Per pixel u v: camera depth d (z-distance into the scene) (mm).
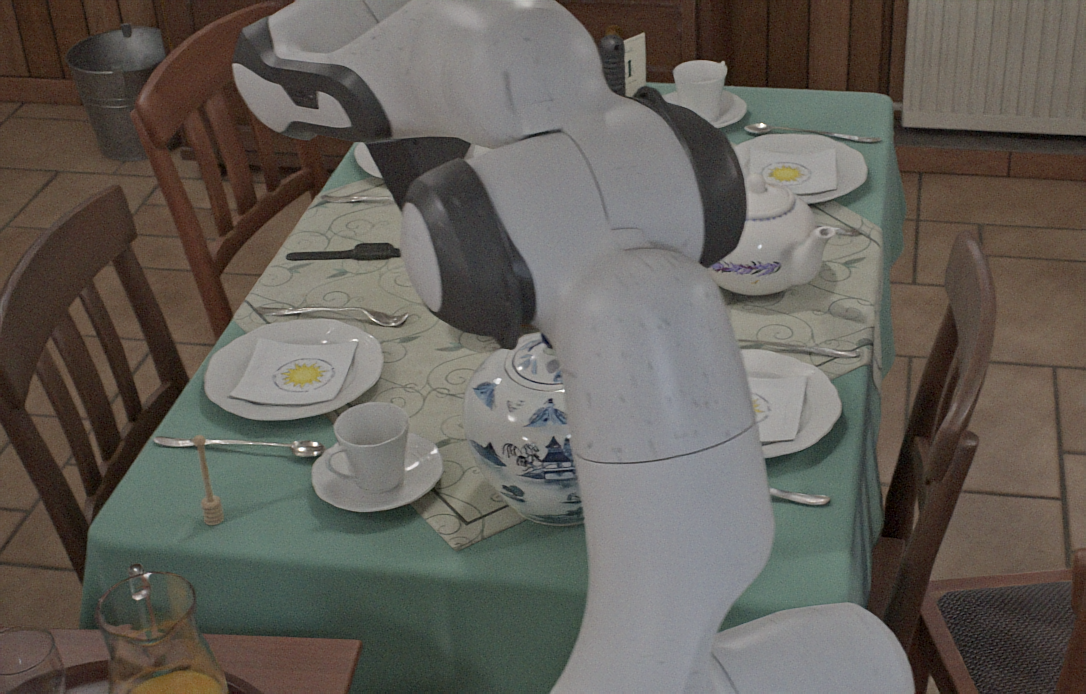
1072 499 2937
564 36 1022
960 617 2023
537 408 1658
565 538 1734
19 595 2803
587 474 960
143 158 4164
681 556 942
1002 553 2821
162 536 1755
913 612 1784
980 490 2967
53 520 1922
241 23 2575
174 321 3522
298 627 1753
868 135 2503
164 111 2382
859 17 3948
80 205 2058
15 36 4373
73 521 1923
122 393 2126
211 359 1998
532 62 1012
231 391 1954
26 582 2830
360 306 2130
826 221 2282
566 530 1745
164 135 2372
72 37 4345
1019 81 3824
